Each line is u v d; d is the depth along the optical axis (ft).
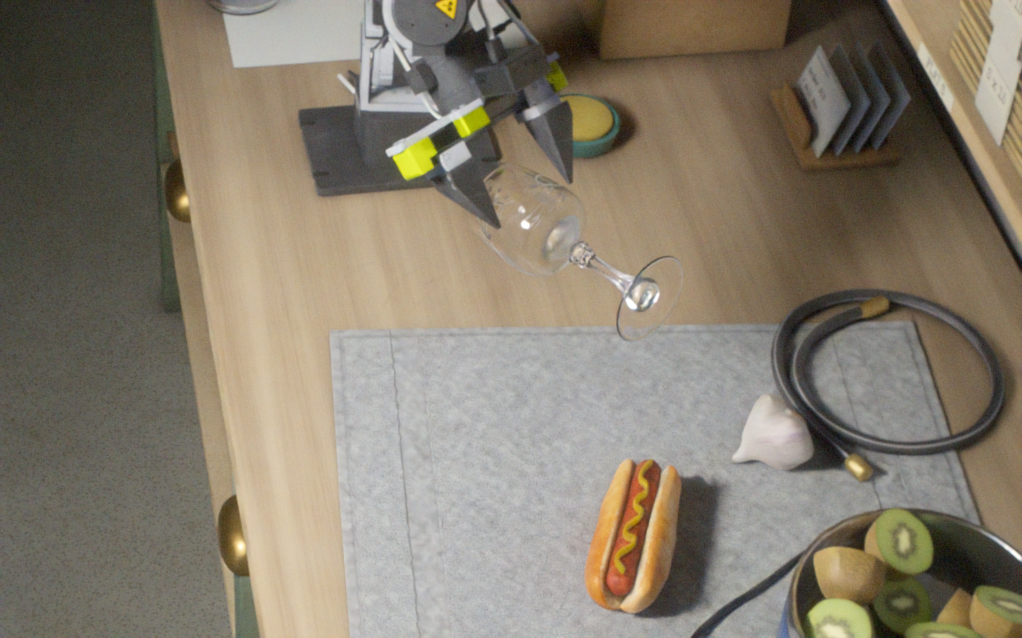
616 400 6.561
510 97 5.902
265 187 7.197
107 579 10.019
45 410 10.726
